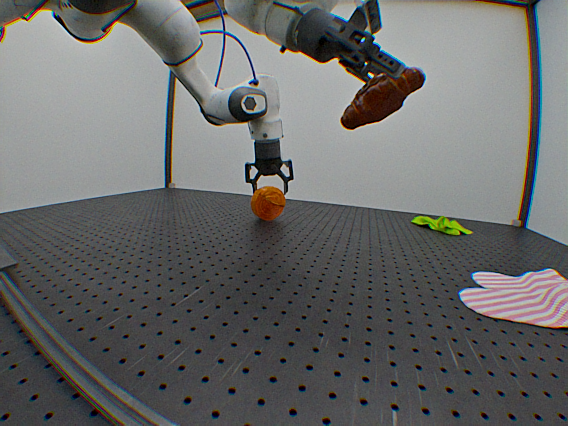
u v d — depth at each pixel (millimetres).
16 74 531
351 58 273
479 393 141
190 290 309
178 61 445
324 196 1105
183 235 539
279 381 174
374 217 844
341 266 418
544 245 536
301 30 295
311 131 1074
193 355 194
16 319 170
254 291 323
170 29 370
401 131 943
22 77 554
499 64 732
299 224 698
